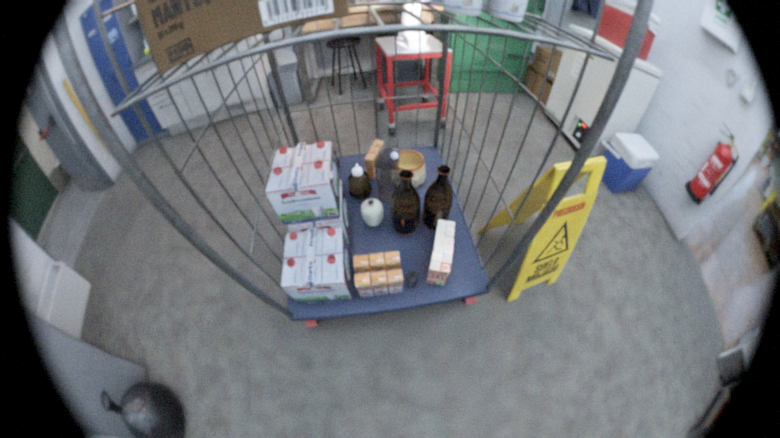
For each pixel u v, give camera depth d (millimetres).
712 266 848
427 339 873
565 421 594
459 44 1682
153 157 1686
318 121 1776
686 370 520
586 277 980
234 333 854
